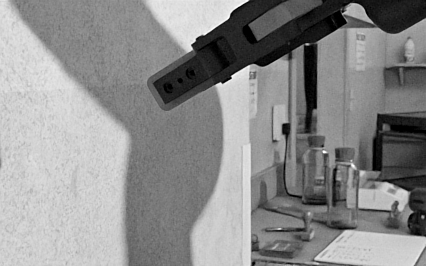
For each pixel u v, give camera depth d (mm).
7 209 544
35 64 571
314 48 3974
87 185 652
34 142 574
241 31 342
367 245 1715
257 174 2221
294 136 2629
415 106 4988
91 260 663
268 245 1749
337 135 3609
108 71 682
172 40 817
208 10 919
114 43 691
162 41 792
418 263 1586
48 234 596
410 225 1875
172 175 830
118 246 712
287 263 1500
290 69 2573
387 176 4534
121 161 712
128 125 723
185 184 867
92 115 657
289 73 2575
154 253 791
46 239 594
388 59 5022
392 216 1941
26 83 561
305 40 372
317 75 3780
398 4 344
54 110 599
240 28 341
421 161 4451
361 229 1914
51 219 600
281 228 1889
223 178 992
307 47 3816
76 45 627
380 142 4024
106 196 686
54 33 595
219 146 973
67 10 612
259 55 341
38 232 583
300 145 4752
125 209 723
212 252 961
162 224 808
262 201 2254
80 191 641
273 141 2422
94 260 669
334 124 3609
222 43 435
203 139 917
